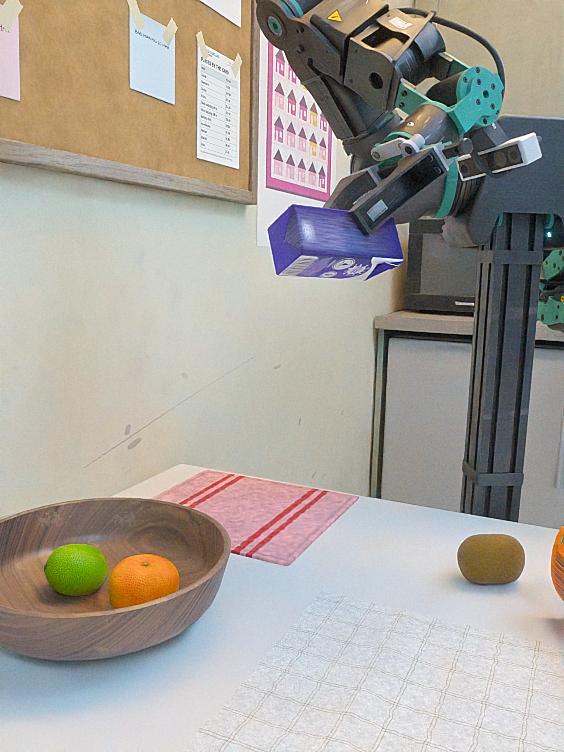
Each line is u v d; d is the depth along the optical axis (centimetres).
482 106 60.1
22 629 46.0
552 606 61.3
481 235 75.9
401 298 218.0
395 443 195.1
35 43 67.9
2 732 43.1
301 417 148.7
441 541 75.9
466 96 59.2
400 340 189.9
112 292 85.8
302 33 66.1
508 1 187.4
